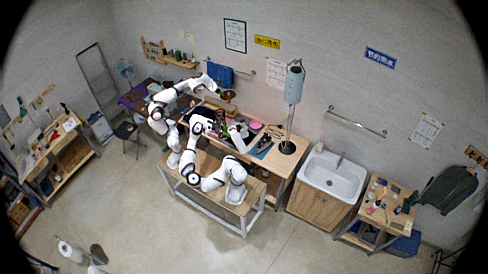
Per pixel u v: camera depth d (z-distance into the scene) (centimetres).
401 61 120.9
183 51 247.4
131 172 298.2
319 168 215.4
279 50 178.1
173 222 249.8
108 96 351.0
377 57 131.2
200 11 194.5
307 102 196.2
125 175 294.4
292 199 225.8
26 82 196.5
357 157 198.9
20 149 214.8
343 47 143.6
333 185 202.6
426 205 171.6
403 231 146.8
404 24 103.2
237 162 176.8
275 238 236.1
